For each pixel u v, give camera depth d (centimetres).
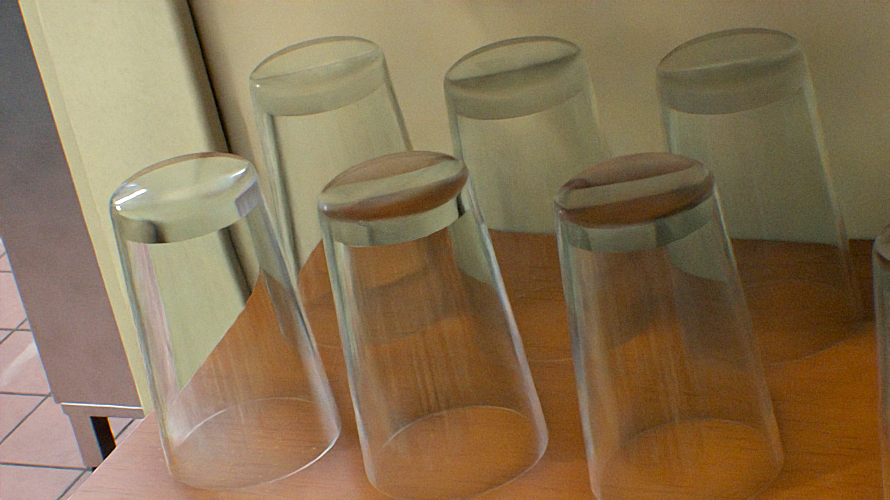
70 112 105.6
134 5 101.4
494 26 96.6
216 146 103.8
